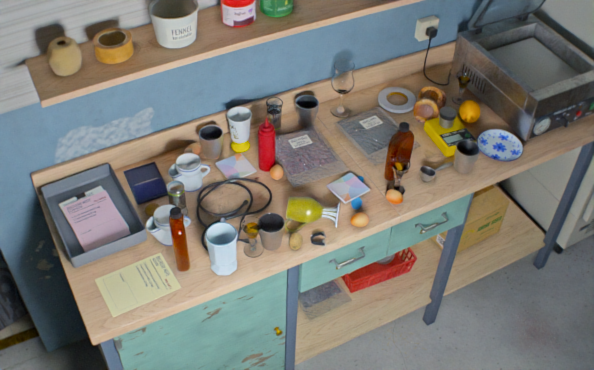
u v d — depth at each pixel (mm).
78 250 2046
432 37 2549
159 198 2208
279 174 2242
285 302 2239
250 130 2444
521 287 3063
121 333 1884
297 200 2104
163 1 1927
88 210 2142
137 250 2057
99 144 2224
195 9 1914
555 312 2966
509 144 2408
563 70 2515
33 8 1805
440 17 2595
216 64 2242
